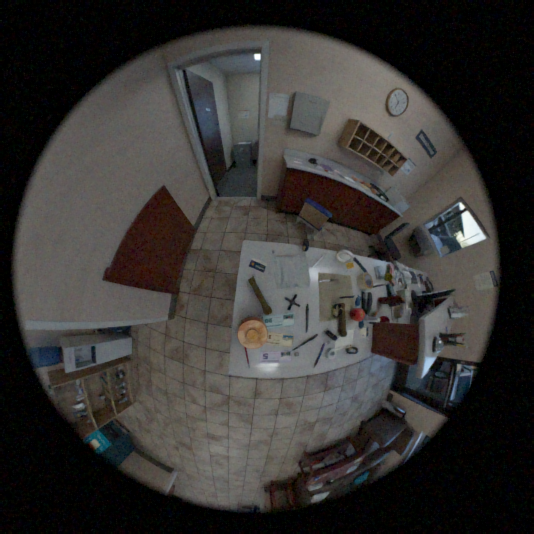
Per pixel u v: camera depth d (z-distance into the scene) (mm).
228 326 1074
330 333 365
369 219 1208
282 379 850
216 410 649
